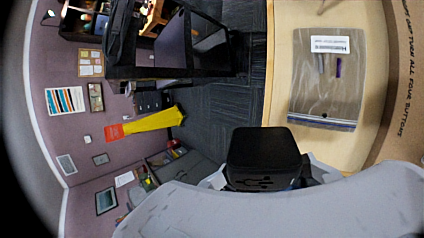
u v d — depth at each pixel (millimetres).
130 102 1493
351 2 78
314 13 108
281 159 67
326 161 106
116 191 747
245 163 68
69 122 581
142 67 347
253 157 73
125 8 263
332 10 94
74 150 565
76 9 428
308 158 72
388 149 52
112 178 906
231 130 1265
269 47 146
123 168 1201
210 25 1351
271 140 88
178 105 1783
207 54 1132
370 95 79
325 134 110
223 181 89
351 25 84
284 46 135
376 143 67
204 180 81
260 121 1056
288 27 129
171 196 55
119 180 942
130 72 303
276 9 134
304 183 636
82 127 745
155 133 1929
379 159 56
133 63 347
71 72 629
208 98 1437
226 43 979
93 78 928
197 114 1604
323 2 80
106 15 783
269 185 70
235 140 92
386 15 54
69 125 574
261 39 997
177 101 1937
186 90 1725
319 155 113
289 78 134
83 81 795
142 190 966
